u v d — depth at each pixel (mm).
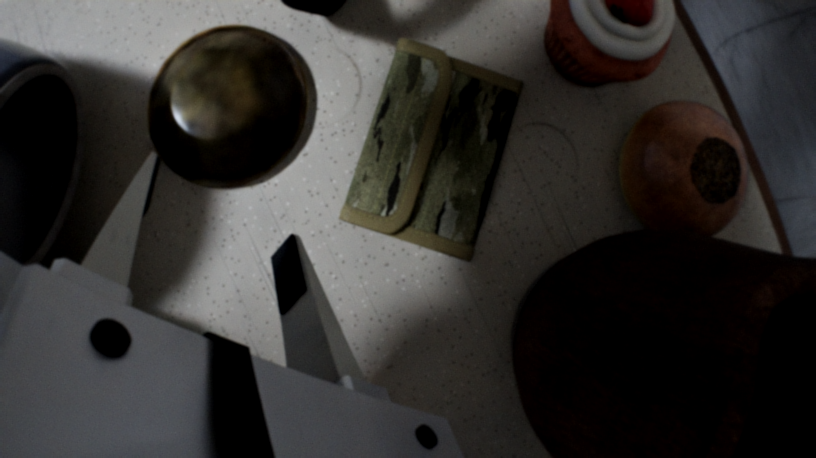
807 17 482
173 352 69
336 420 85
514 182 272
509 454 265
